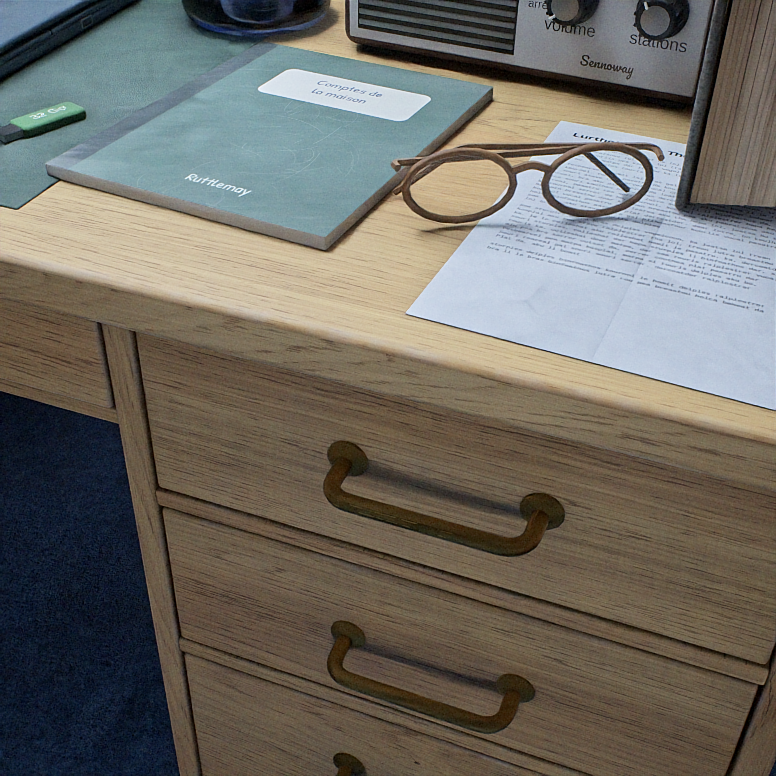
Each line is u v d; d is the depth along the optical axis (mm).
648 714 552
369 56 717
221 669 676
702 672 521
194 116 610
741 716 528
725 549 471
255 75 663
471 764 636
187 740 744
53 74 675
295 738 691
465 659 581
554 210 542
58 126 609
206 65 694
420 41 693
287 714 678
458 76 691
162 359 532
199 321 473
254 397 524
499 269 493
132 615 1285
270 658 649
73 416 1590
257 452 546
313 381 503
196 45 724
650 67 639
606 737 575
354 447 516
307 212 519
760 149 518
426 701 565
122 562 1355
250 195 532
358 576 574
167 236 513
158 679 1211
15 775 1110
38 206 535
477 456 493
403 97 640
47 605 1295
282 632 629
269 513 571
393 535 545
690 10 611
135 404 560
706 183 531
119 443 1542
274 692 669
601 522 488
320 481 541
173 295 473
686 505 464
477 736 622
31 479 1476
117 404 565
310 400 511
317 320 457
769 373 431
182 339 484
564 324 457
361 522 548
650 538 483
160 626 673
